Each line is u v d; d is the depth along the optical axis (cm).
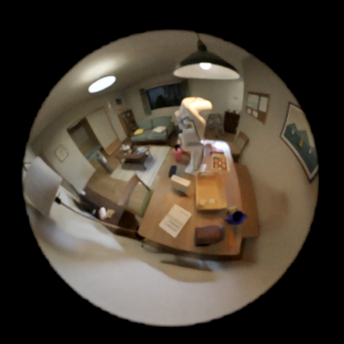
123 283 13.9
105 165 198.2
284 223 22.7
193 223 55.8
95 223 75.2
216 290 14.1
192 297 11.8
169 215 61.1
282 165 37.5
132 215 117.6
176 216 59.9
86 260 13.9
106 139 264.9
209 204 61.2
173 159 100.9
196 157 69.3
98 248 31.4
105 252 32.3
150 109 313.3
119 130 312.7
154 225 58.8
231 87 145.7
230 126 247.8
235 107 203.9
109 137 275.9
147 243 104.6
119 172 213.4
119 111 273.8
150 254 67.1
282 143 33.1
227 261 64.5
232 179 71.7
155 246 101.0
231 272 32.0
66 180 129.1
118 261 30.6
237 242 39.1
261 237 47.3
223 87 160.4
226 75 19.0
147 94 261.2
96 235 47.5
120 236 86.4
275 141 44.0
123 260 34.8
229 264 52.6
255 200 76.8
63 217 26.9
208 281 25.6
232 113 208.9
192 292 15.8
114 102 228.4
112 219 91.7
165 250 96.0
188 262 65.6
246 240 72.6
